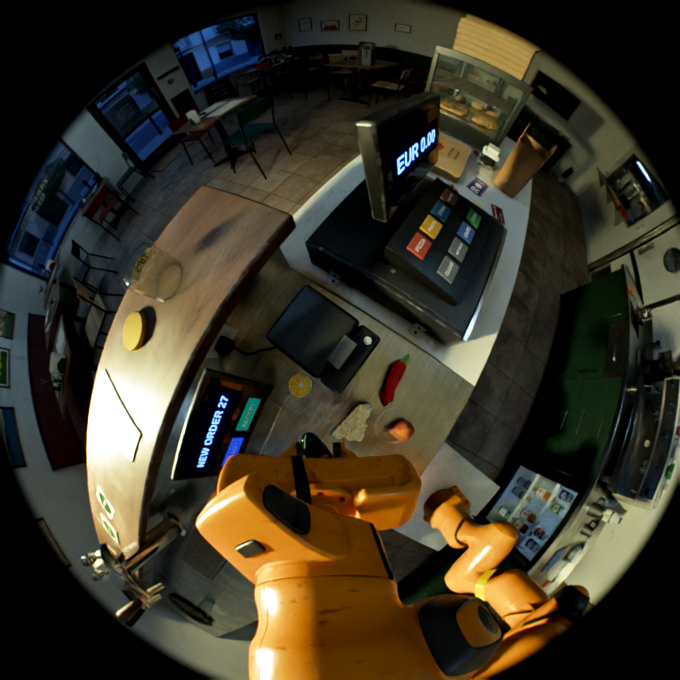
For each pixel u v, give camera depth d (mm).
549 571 362
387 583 67
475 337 522
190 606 336
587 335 986
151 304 309
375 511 147
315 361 391
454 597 64
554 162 1445
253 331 525
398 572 1197
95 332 988
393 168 243
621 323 630
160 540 318
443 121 577
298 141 1697
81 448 820
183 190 1648
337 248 438
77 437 845
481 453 1331
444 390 506
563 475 786
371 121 160
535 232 1566
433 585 884
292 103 1878
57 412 712
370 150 202
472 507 635
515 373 1399
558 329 1435
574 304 1231
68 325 1324
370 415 501
